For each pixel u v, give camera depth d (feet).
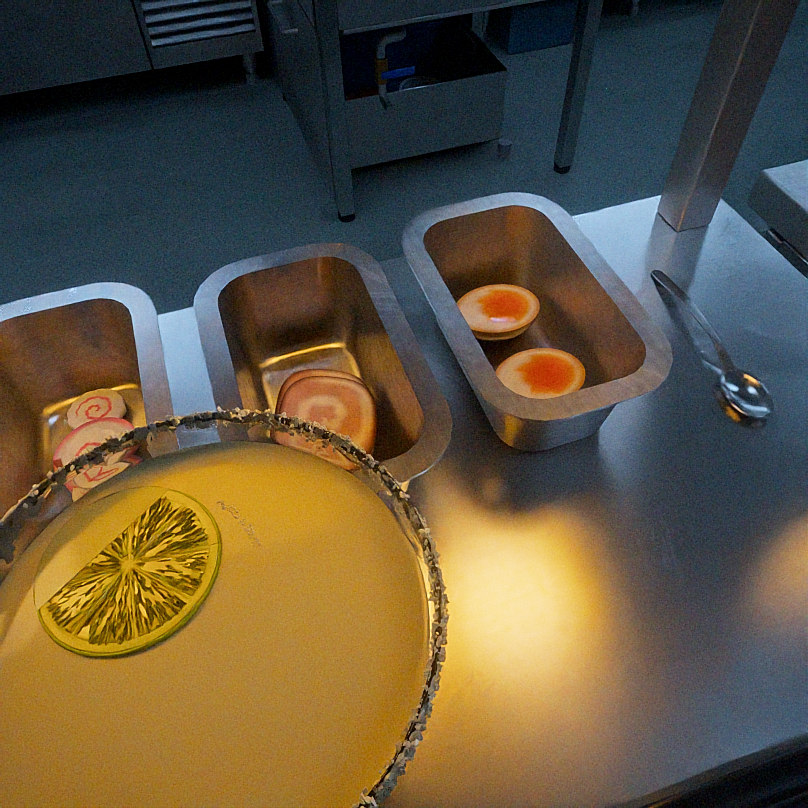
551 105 7.399
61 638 0.559
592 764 0.974
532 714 1.016
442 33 7.169
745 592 1.127
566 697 1.030
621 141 6.953
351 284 1.351
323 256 1.333
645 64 7.926
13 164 6.850
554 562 1.164
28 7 6.345
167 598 0.577
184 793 0.491
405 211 6.294
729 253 1.646
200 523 0.623
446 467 1.284
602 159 6.762
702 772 0.966
